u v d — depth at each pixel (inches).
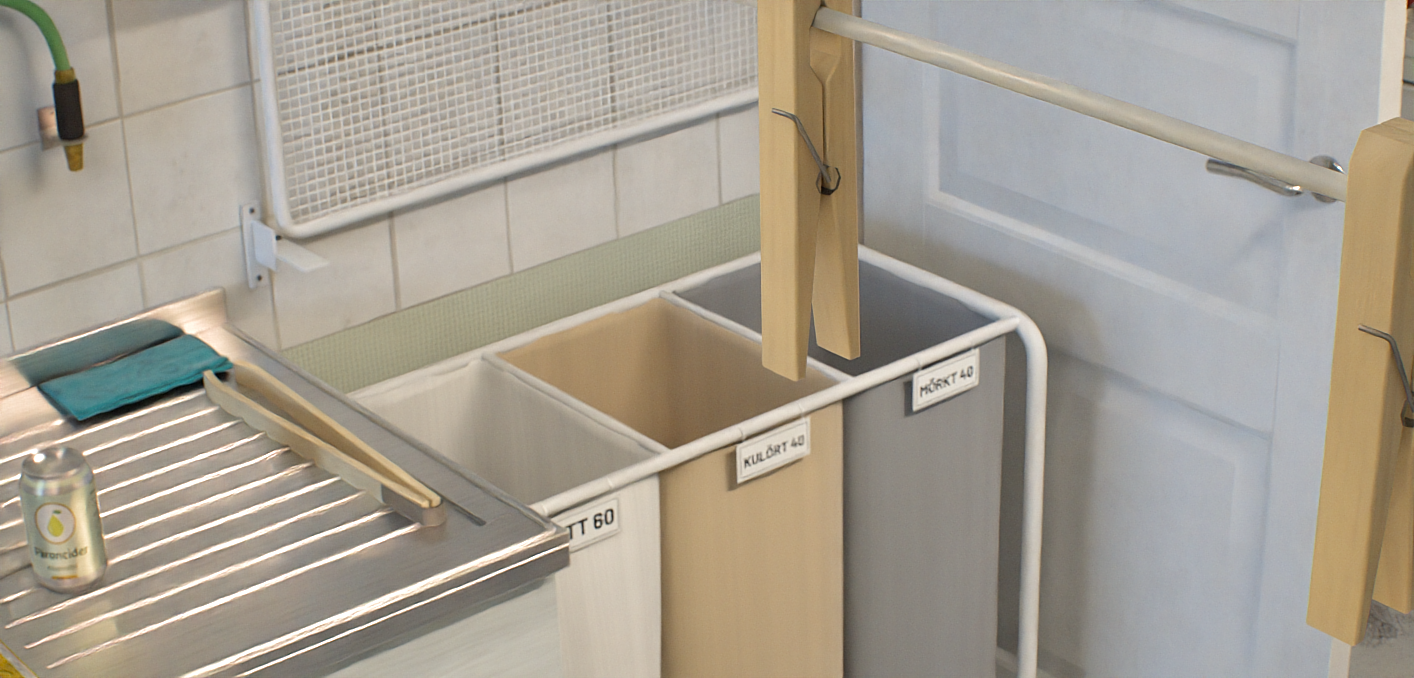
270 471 88.25
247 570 81.63
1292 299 101.78
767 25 15.75
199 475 88.10
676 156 113.87
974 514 110.60
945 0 113.86
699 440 98.16
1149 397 111.01
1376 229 12.32
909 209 119.72
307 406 91.12
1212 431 108.35
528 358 108.50
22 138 91.91
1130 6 104.80
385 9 100.98
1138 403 111.56
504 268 109.40
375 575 80.74
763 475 101.49
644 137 112.27
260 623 78.04
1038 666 122.81
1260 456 106.49
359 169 102.71
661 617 101.83
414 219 105.37
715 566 101.02
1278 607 107.57
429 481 86.79
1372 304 12.48
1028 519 111.40
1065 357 114.72
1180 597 112.76
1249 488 107.46
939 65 14.88
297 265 97.72
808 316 16.45
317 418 90.40
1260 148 13.11
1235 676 111.55
